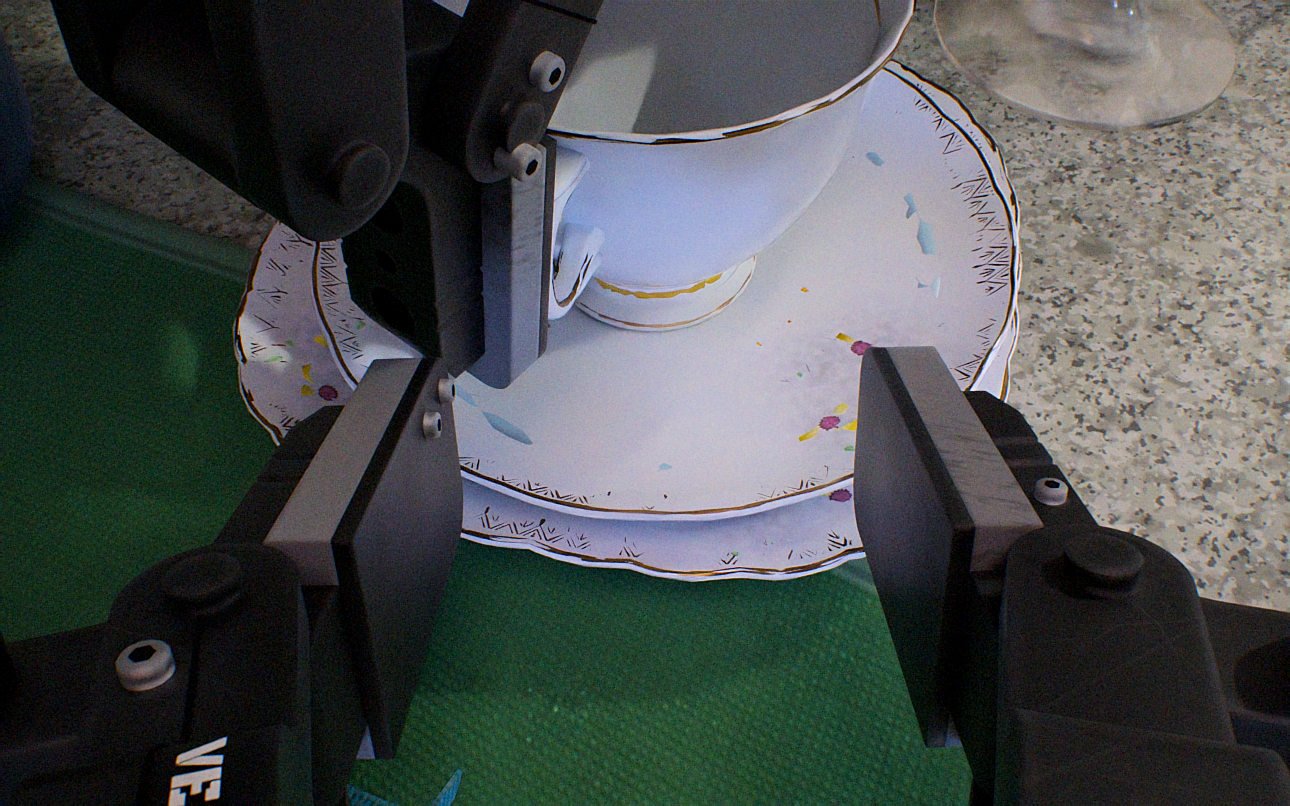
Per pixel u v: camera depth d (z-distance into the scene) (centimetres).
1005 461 9.2
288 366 16.2
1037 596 6.6
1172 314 18.1
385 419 9.4
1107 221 19.5
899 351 10.5
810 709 14.0
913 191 18.3
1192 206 19.7
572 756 13.7
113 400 17.1
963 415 9.2
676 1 17.0
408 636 9.2
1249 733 6.3
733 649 14.5
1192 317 18.1
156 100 7.4
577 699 14.1
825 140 13.0
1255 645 6.9
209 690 6.0
